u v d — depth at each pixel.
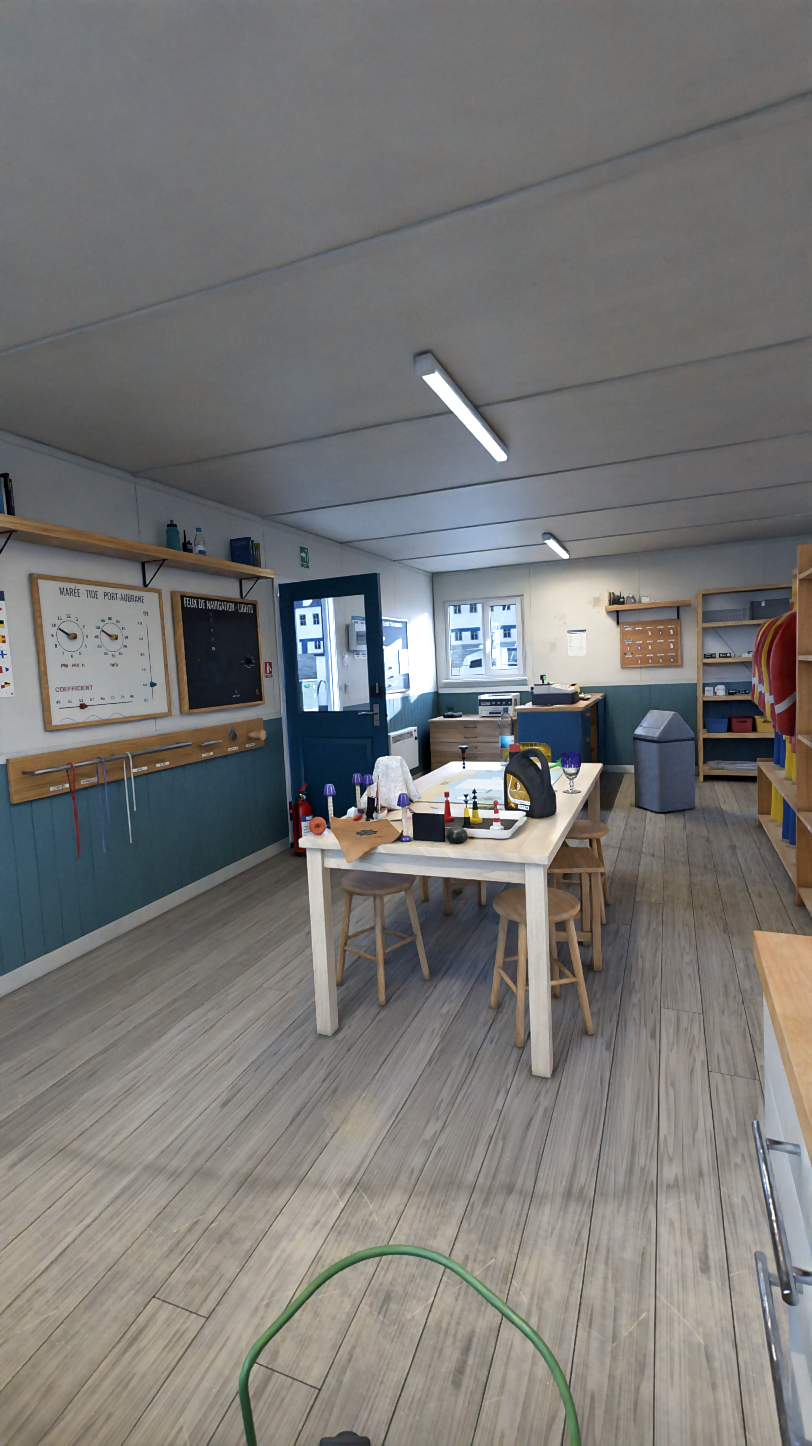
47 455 3.079
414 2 1.116
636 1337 1.318
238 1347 1.334
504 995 2.637
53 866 3.075
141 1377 1.291
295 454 3.352
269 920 3.540
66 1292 1.473
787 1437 0.592
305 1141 1.884
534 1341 0.703
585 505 4.795
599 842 3.468
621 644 7.257
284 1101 2.060
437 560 7.023
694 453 3.633
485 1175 1.731
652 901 3.558
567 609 7.464
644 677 7.232
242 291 1.887
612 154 1.464
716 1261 1.470
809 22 1.194
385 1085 2.113
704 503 4.935
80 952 3.209
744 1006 2.485
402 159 1.446
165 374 2.407
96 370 2.357
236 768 4.361
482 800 2.828
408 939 2.730
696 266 1.899
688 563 6.960
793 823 4.052
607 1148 1.806
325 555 5.533
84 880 3.235
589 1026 2.332
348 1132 1.911
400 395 2.681
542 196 1.563
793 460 3.922
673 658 7.083
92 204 1.544
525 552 6.776
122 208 1.559
